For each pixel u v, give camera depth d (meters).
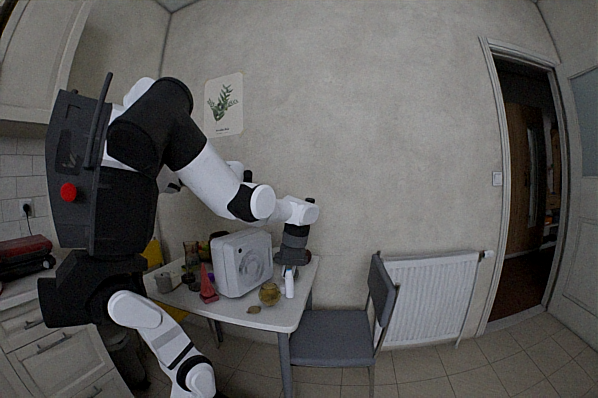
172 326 0.437
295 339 0.827
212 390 0.475
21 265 0.308
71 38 0.482
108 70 0.970
